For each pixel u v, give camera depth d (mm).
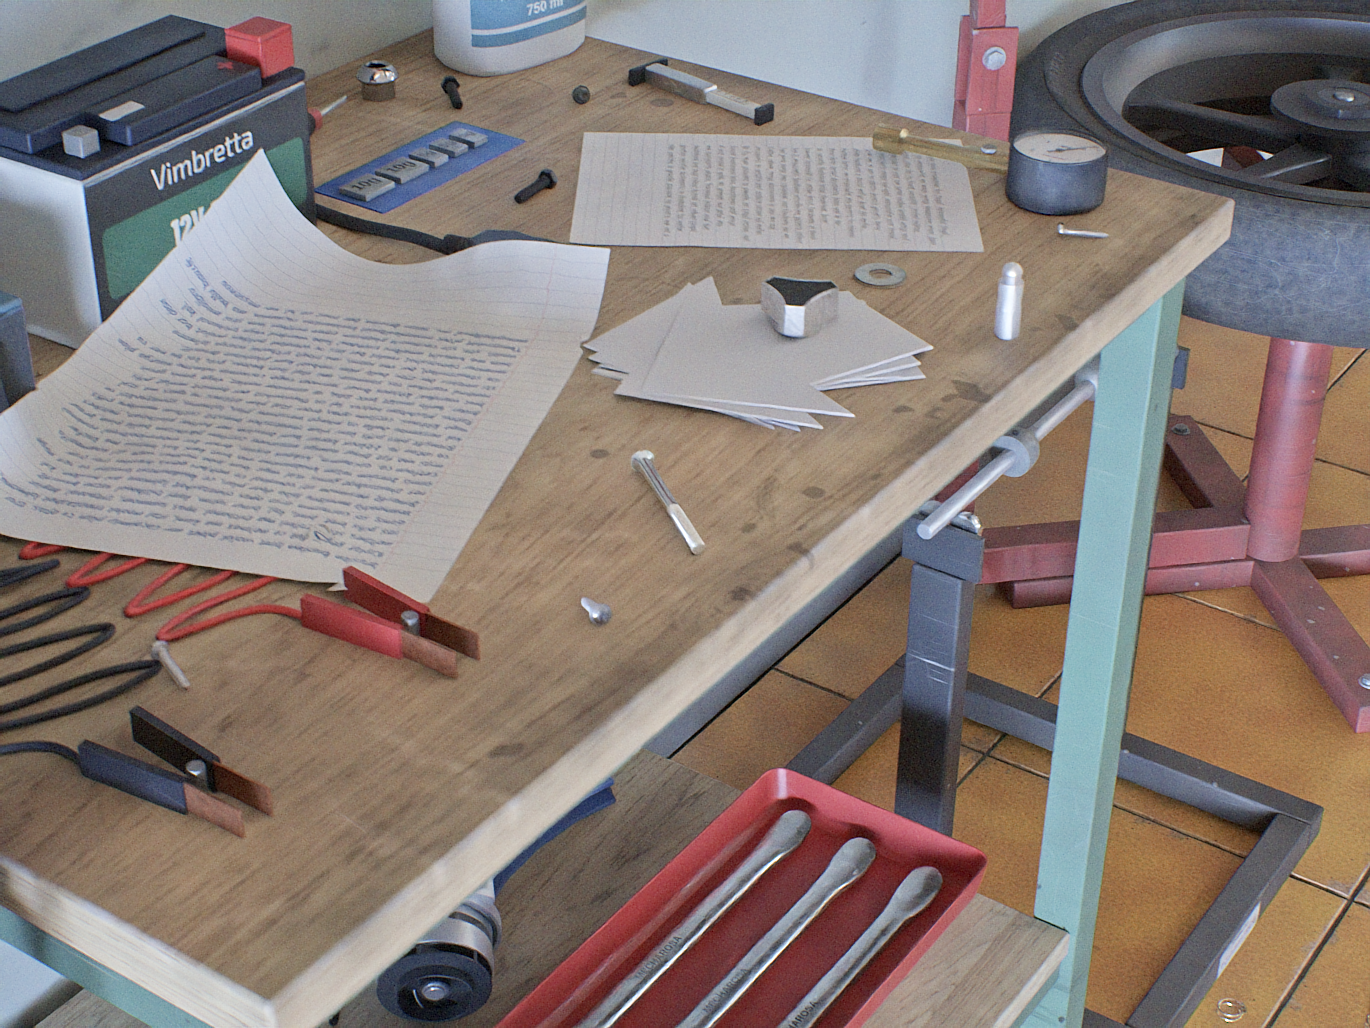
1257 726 2053
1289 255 1789
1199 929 1765
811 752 1951
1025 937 1444
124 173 1007
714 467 958
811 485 946
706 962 1419
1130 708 2074
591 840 1521
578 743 795
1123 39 2133
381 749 790
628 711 814
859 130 1280
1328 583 2255
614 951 1419
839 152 1250
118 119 1005
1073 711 1371
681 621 860
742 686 2087
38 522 907
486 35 1326
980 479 1568
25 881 735
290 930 711
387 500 930
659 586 880
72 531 902
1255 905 1792
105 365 1017
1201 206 1195
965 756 2010
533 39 1346
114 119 1004
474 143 1247
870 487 945
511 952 1428
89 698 808
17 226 1023
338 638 847
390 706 812
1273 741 2034
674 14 1650
